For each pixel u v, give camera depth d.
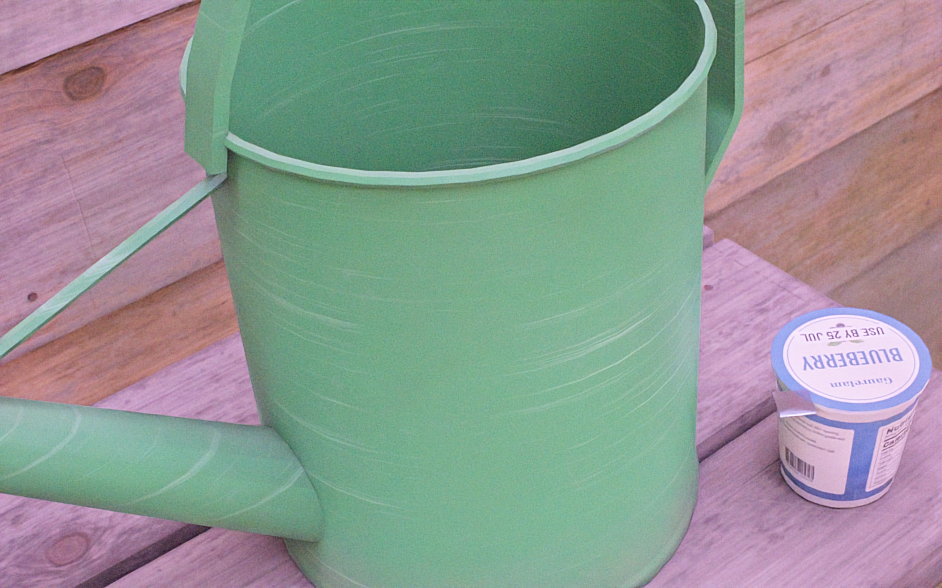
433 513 0.552
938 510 0.637
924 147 1.244
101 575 0.645
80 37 0.680
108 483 0.513
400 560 0.575
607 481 0.561
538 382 0.514
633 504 0.581
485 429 0.524
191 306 0.807
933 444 0.671
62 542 0.660
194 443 0.541
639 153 0.482
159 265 0.773
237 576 0.636
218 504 0.549
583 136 0.658
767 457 0.673
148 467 0.523
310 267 0.495
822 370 0.616
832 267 1.227
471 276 0.481
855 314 0.645
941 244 1.347
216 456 0.546
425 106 0.665
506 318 0.494
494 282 0.484
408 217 0.467
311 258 0.492
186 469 0.535
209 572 0.639
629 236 0.499
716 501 0.653
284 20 0.604
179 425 0.544
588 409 0.533
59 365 0.767
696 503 0.651
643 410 0.555
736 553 0.626
